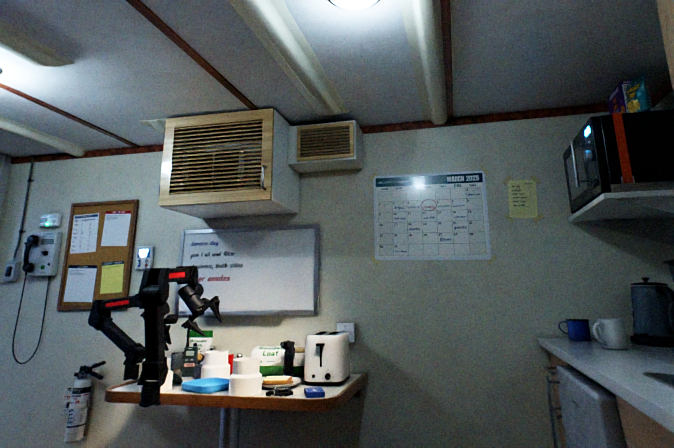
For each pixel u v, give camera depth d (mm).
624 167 1653
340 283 2340
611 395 1216
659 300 1791
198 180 2397
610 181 1658
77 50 1724
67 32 1607
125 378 2114
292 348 2102
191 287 1913
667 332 1752
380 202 2390
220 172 2211
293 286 2381
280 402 1666
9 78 1943
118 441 2416
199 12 1497
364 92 2087
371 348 2231
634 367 1242
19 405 2597
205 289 2491
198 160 2426
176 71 1887
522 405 2027
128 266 2627
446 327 2174
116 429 2434
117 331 2196
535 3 1466
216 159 2384
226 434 1844
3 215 2945
